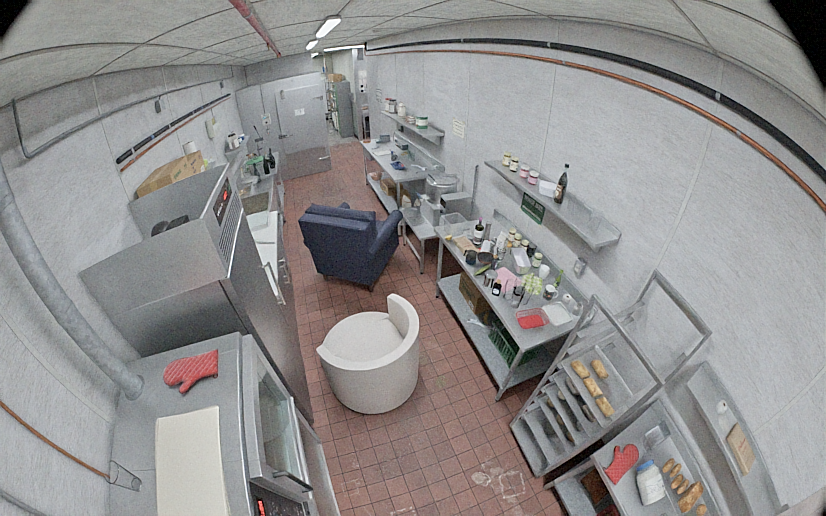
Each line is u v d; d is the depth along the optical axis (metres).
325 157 6.097
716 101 0.570
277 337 1.862
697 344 1.083
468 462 2.144
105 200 1.013
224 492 0.705
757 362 0.661
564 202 1.851
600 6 0.667
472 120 2.752
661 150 1.041
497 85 2.160
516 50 1.737
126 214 1.238
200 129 2.613
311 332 3.133
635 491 1.082
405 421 2.430
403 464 2.162
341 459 2.193
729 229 0.772
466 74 2.506
